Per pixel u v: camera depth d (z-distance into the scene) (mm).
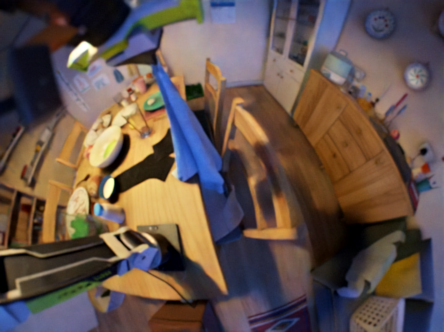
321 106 818
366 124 442
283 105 1490
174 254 267
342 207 788
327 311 310
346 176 727
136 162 419
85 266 59
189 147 346
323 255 740
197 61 1329
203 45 1128
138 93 694
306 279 663
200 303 588
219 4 632
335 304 275
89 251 84
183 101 234
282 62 1092
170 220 324
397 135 294
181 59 1235
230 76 1676
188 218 326
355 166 617
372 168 458
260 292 676
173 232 295
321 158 1022
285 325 436
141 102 618
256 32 1024
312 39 544
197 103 1698
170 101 206
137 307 551
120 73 1025
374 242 389
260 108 1579
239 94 1750
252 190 408
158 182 378
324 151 958
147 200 352
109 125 566
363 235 580
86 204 321
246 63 1495
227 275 782
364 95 523
